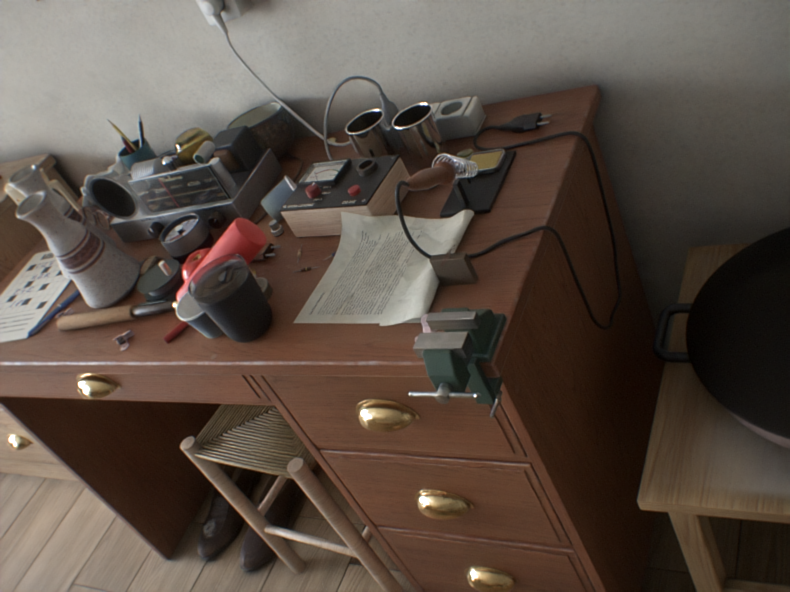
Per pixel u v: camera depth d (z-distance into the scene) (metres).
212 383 1.262
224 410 1.611
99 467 1.830
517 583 1.383
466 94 1.411
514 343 1.034
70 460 1.768
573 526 1.191
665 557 1.490
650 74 1.266
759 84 1.215
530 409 1.070
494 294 1.019
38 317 1.486
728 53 1.199
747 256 1.229
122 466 1.883
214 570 1.908
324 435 1.255
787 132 1.254
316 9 1.394
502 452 1.112
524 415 1.052
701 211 1.412
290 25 1.437
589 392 1.267
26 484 2.462
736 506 1.049
